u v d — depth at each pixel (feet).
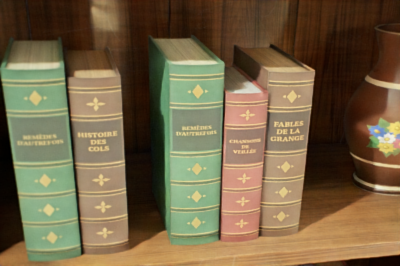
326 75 2.784
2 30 2.367
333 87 2.822
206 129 1.816
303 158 1.963
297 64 1.940
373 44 2.766
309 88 1.848
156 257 1.918
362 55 2.779
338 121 2.914
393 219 2.230
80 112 1.691
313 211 2.264
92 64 1.829
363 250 2.061
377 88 2.253
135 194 2.338
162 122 1.941
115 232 1.896
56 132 1.689
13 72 1.586
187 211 1.931
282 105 1.846
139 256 1.920
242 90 1.845
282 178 1.964
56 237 1.840
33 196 1.759
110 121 1.722
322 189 2.451
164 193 2.043
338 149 2.885
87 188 1.805
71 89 1.659
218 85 1.766
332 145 2.933
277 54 2.069
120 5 2.427
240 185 1.926
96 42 2.473
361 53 2.774
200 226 1.972
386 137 2.254
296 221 2.075
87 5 2.397
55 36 2.424
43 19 2.384
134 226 2.101
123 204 1.866
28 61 1.708
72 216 1.830
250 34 2.609
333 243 2.047
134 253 1.935
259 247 2.002
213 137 1.838
